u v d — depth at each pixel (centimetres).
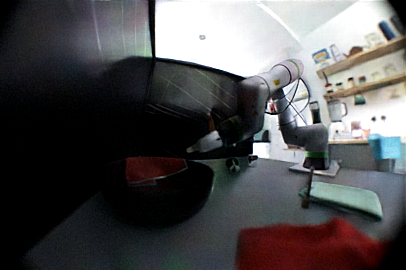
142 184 31.0
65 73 9.5
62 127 10.7
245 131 35.3
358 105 38.2
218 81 102.9
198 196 17.1
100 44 16.2
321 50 58.0
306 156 40.7
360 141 26.6
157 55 154.2
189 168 41.5
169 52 149.7
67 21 5.8
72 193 11.2
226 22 92.1
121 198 12.1
